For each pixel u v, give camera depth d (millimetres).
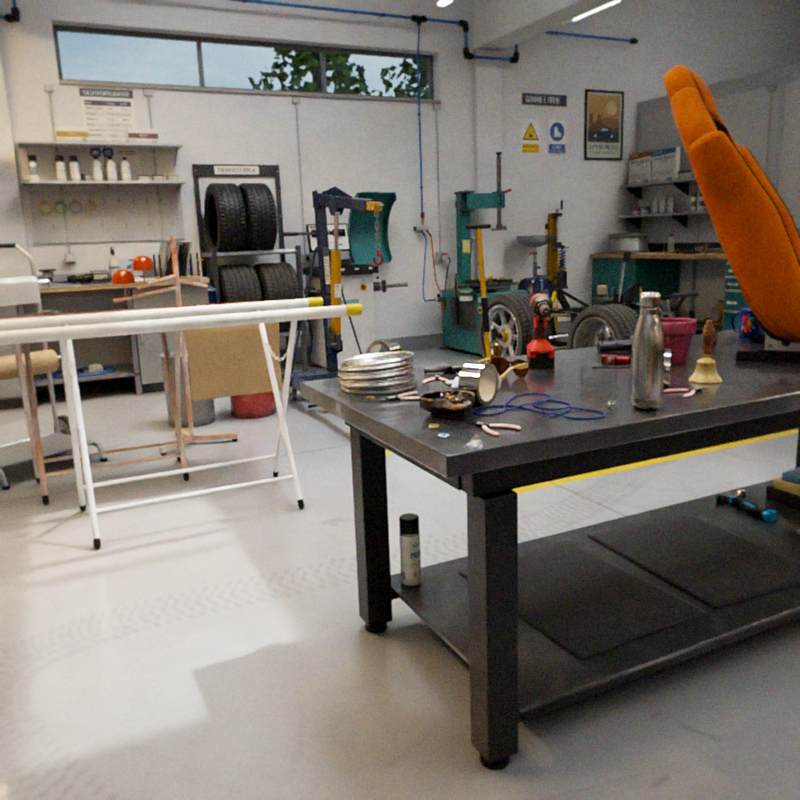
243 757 1700
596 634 1892
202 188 6518
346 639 2185
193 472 3842
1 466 3687
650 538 2470
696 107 2126
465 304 7234
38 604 2470
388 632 2216
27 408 3479
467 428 1536
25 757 1726
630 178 8467
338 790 1587
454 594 2143
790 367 2062
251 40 6610
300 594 2474
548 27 6718
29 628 2315
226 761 1689
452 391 1662
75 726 1832
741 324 2627
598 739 1717
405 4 7045
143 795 1593
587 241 8468
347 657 2091
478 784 1590
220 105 6466
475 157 7628
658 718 1783
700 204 7632
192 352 3526
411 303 7614
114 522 3182
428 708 1852
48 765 1696
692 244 7970
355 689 1941
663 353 1607
